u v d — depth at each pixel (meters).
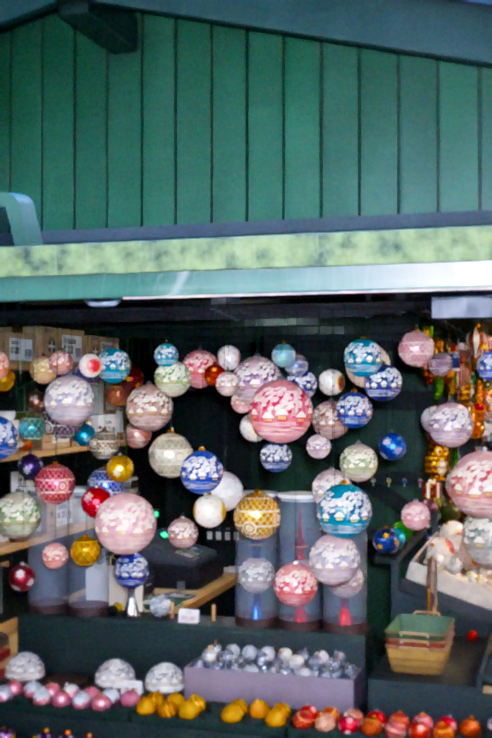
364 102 2.071
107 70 2.233
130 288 0.952
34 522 2.458
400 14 1.789
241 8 1.868
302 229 2.096
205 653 2.494
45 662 2.722
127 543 2.205
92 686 2.493
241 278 0.922
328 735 2.251
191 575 5.036
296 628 2.542
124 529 2.196
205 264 0.922
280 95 2.120
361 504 2.086
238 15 1.869
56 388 2.258
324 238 0.890
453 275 0.871
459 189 2.018
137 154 2.204
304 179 2.103
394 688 2.349
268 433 2.127
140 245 0.937
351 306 2.197
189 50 2.175
